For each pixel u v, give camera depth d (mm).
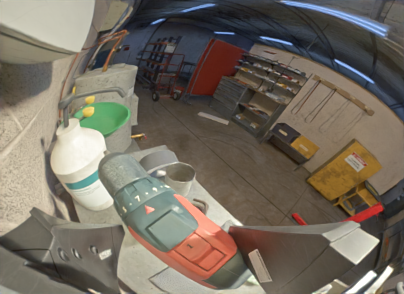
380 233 2076
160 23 2005
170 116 2204
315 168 2515
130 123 807
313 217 1715
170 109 2385
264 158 2314
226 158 1942
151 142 1608
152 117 1994
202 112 2661
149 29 2105
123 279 146
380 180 1753
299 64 1865
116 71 390
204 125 2380
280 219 1500
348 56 2316
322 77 1764
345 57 2527
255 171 1973
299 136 2252
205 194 446
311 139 2367
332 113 1955
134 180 95
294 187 2049
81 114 309
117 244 62
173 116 2238
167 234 75
